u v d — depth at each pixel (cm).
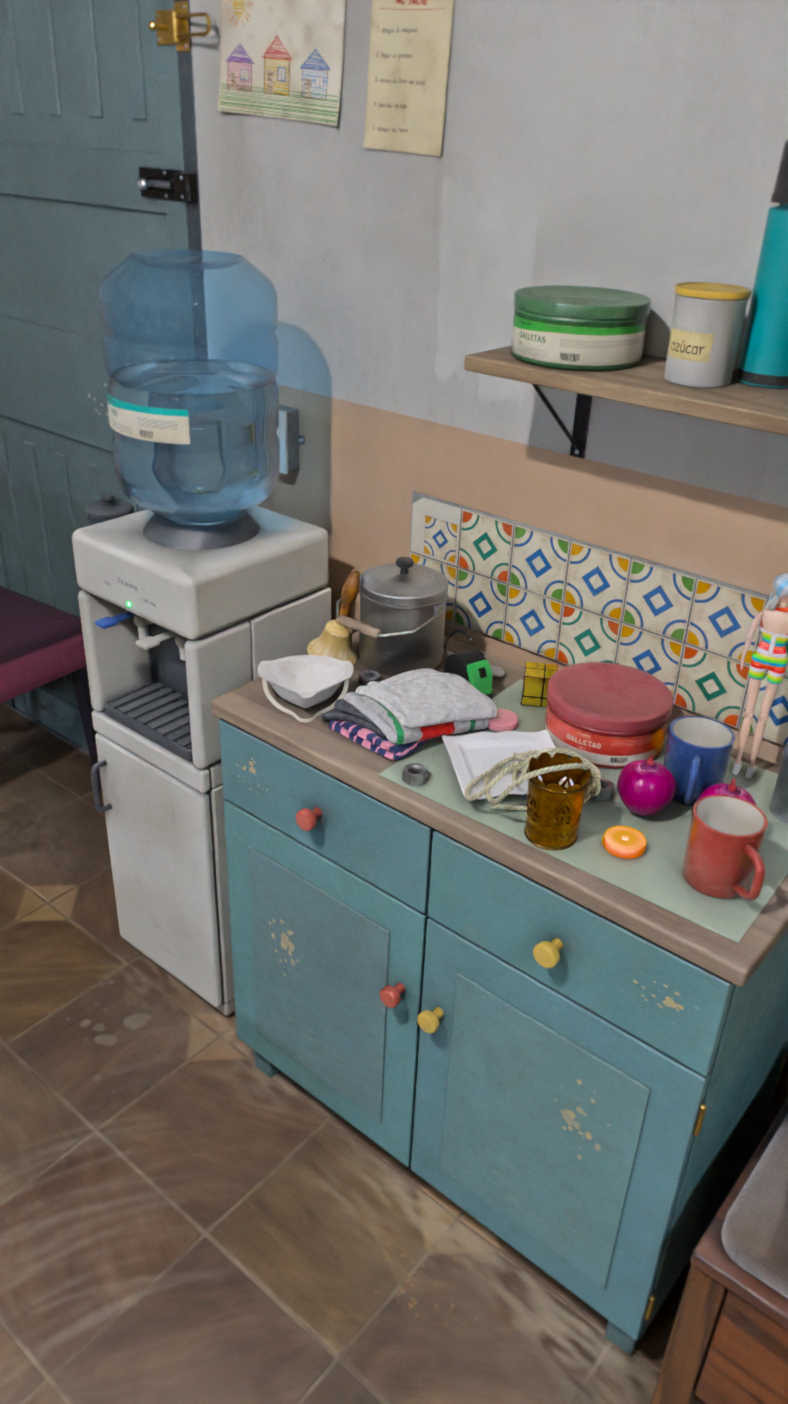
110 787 195.2
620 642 158.4
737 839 113.3
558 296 131.1
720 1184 152.8
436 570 164.2
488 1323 154.3
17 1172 173.5
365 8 149.0
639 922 115.1
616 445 148.0
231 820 163.0
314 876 153.6
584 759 139.8
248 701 154.2
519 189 143.6
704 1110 120.2
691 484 142.7
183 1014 205.1
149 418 153.1
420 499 174.1
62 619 245.1
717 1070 120.2
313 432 186.0
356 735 144.9
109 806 197.1
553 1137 138.5
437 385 164.6
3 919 227.2
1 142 215.2
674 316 122.4
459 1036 144.0
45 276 223.6
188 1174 174.3
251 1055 196.7
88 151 198.8
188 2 169.4
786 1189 124.3
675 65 124.8
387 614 157.3
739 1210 122.2
